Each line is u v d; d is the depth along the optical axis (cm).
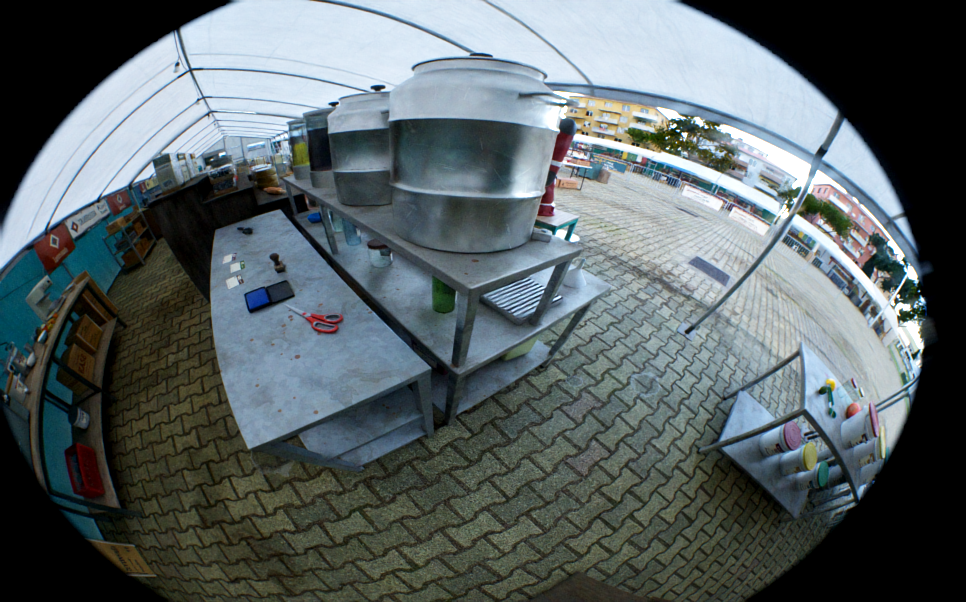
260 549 55.2
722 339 179.0
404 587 52.5
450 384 79.5
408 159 35.1
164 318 163.4
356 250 106.2
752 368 151.8
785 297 270.6
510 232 45.8
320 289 73.7
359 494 92.0
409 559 66.9
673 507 78.6
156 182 376.3
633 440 115.6
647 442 114.0
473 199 38.2
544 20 31.9
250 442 38.0
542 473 104.5
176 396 112.8
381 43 75.2
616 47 38.7
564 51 59.5
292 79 143.0
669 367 155.4
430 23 49.2
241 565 41.7
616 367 155.4
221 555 42.4
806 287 353.5
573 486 97.9
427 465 107.0
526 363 135.5
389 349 58.7
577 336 175.3
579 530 78.1
